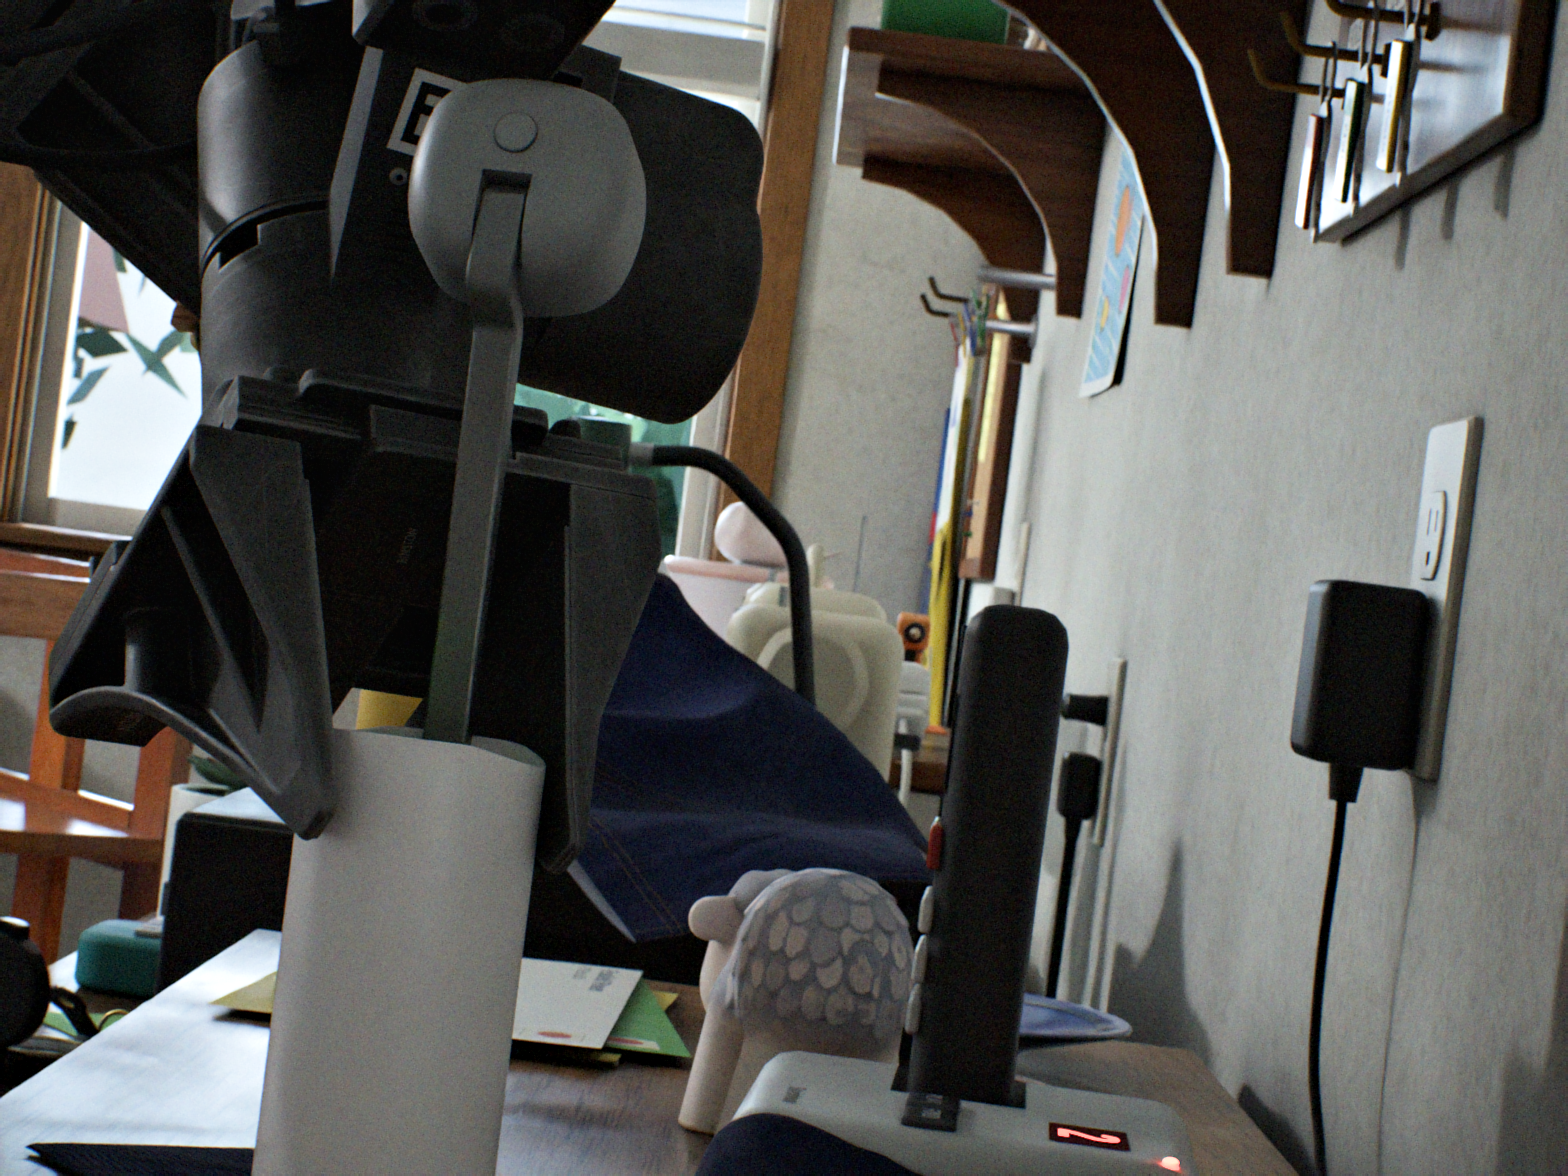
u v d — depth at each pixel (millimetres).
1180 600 1921
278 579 652
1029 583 3151
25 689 4656
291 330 721
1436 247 1249
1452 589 1119
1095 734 2322
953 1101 921
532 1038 1198
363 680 761
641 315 783
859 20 4651
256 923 1626
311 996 644
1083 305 2925
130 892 2829
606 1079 1174
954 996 945
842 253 4652
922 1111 896
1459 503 1120
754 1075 1053
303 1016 645
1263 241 1703
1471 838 1056
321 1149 641
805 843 1631
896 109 3168
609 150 671
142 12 665
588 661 673
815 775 1833
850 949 1038
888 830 1726
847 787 1847
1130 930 1959
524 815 653
